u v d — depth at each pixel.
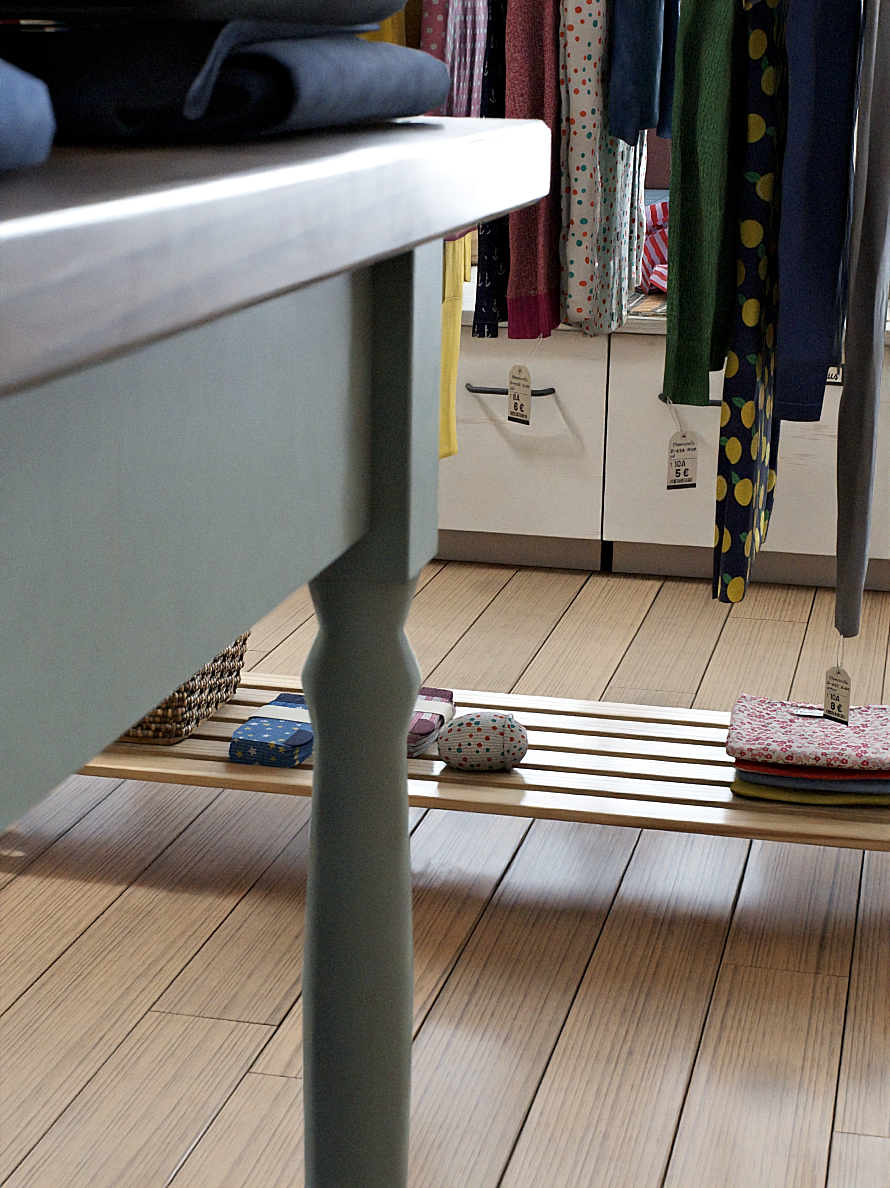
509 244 1.966
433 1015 1.828
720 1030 1.809
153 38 0.625
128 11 0.574
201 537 0.636
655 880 2.131
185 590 0.626
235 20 0.638
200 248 0.466
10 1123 1.633
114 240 0.417
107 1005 1.834
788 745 2.013
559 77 1.863
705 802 2.022
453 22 1.917
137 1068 1.723
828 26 1.796
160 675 0.610
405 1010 0.899
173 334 0.462
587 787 2.051
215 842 2.208
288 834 2.234
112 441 0.561
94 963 1.916
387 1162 0.909
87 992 1.858
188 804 2.316
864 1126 1.656
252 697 2.309
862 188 1.800
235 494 0.665
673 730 2.226
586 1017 1.829
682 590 3.263
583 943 1.979
